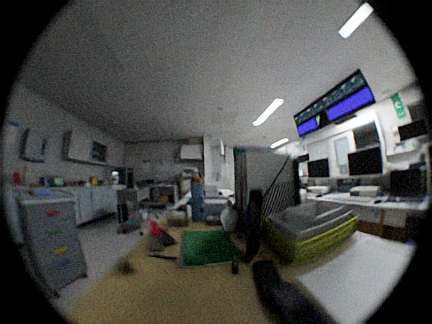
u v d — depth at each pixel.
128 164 4.300
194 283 0.186
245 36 0.932
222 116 2.935
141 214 2.285
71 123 1.714
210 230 0.486
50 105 1.012
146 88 1.697
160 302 0.123
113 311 0.070
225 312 0.113
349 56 0.718
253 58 1.245
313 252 0.206
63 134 1.513
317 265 0.174
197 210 0.607
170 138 4.426
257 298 0.136
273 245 0.306
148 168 4.371
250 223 0.262
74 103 1.413
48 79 0.595
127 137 3.873
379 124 1.265
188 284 0.181
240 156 0.542
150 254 0.270
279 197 0.459
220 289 0.169
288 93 1.892
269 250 0.296
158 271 0.210
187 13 0.652
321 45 0.780
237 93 2.037
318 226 0.225
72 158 1.661
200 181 0.636
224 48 1.117
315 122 1.965
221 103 2.371
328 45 0.735
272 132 4.009
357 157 0.897
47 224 0.353
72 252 0.506
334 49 0.746
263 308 0.111
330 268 0.143
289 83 1.625
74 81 0.962
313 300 0.092
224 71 1.512
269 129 3.748
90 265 0.741
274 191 0.430
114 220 2.402
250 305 0.122
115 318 0.059
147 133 3.729
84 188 1.805
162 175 4.400
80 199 1.644
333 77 1.204
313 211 0.382
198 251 0.308
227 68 1.452
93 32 0.483
